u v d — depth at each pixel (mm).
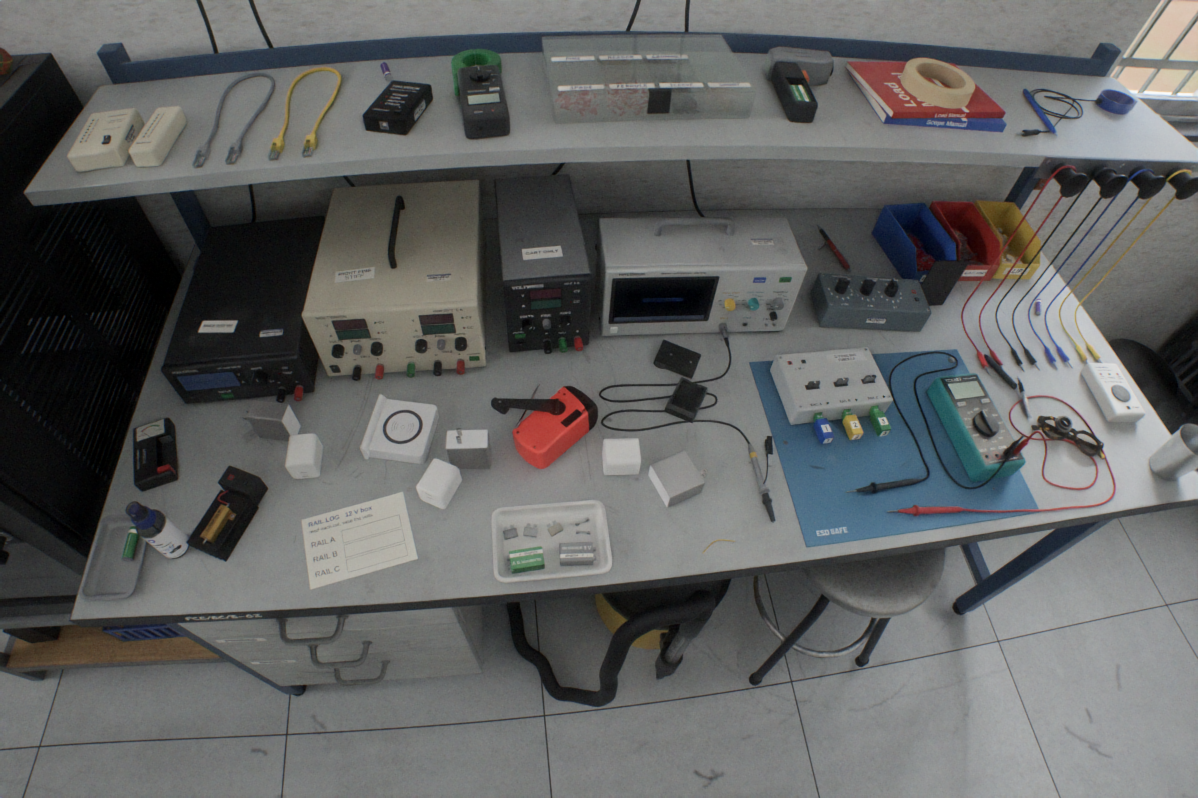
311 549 848
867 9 1000
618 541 880
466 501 904
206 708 1380
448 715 1416
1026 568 1329
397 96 813
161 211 1143
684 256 990
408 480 918
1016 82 1011
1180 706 1460
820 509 918
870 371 1017
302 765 1328
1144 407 1063
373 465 929
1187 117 1301
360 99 853
